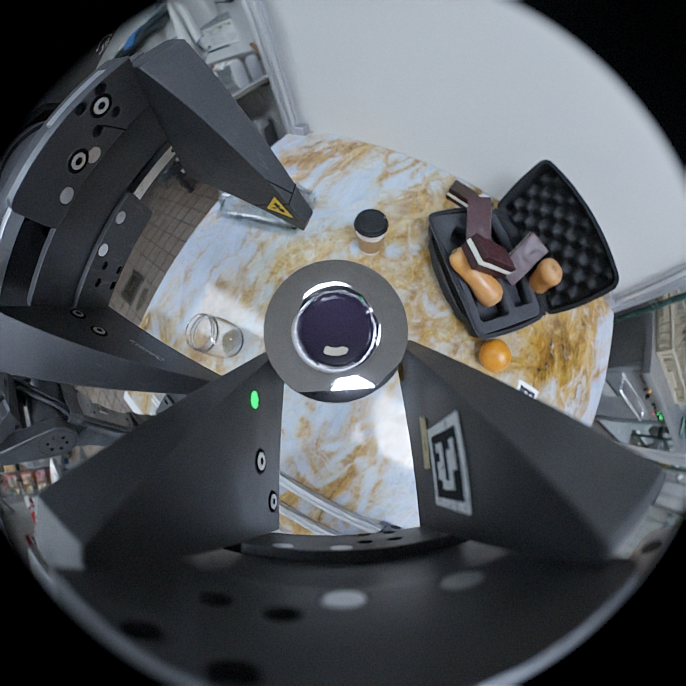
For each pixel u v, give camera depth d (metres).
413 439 0.076
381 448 0.434
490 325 0.393
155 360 0.069
